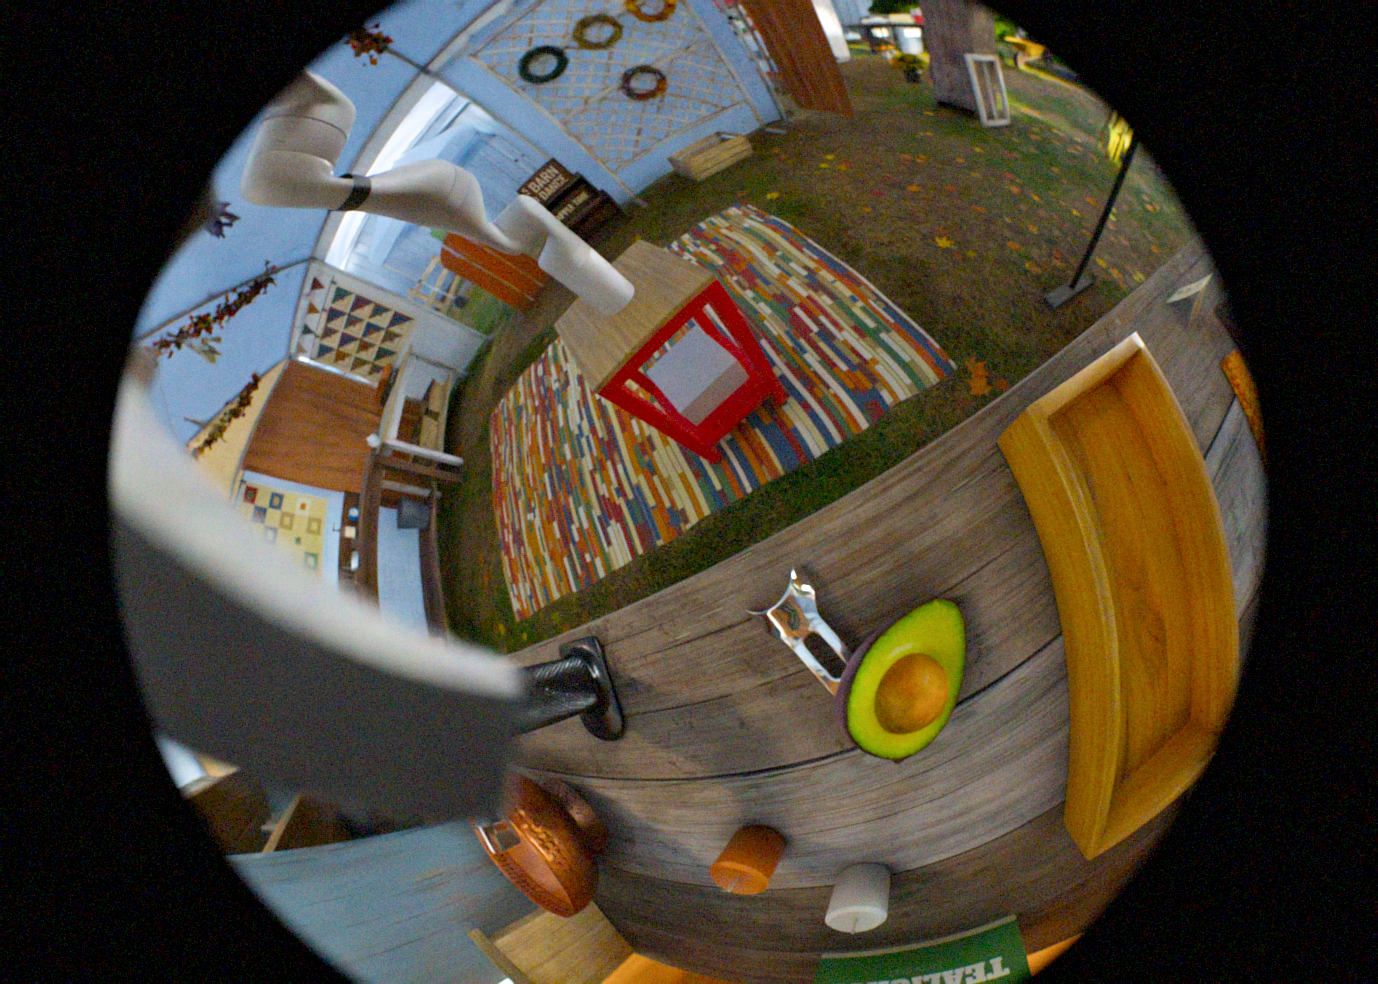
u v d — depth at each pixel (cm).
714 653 20.4
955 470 14.5
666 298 53.0
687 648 21.4
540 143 107.6
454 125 188.0
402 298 159.4
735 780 17.6
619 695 23.5
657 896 17.0
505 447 181.0
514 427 179.3
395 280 444.8
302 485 123.2
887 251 82.2
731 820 16.8
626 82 73.3
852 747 14.9
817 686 16.7
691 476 110.8
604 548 125.2
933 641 11.9
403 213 14.7
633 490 122.4
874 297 85.3
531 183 119.6
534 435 164.8
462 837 23.7
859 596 16.6
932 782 10.9
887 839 10.7
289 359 109.4
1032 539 11.2
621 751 22.6
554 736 26.8
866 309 86.6
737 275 115.6
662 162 155.2
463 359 255.8
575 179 126.7
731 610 20.3
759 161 124.5
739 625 19.9
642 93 85.0
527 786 19.9
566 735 25.9
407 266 436.2
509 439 180.0
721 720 19.1
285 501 102.1
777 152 118.2
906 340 79.0
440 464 252.8
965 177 56.9
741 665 19.3
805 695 16.9
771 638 18.7
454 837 22.6
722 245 123.0
